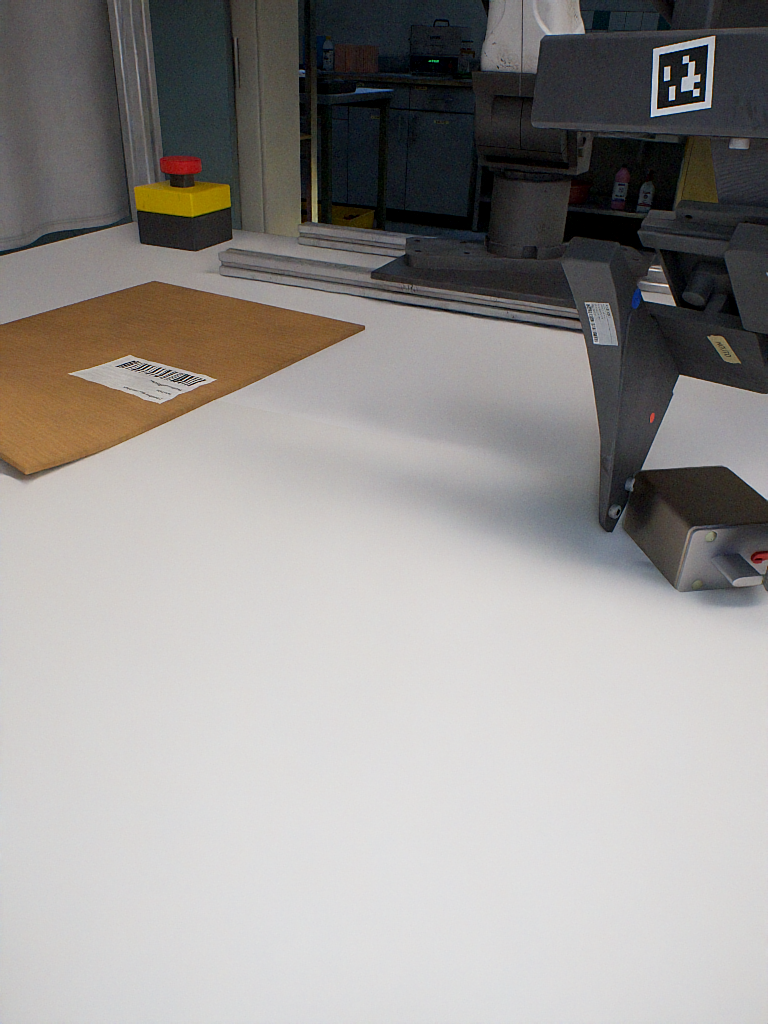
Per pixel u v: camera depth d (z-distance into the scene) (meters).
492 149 0.624
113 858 0.210
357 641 0.289
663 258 0.307
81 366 0.506
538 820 0.225
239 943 0.192
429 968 0.188
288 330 0.584
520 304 0.625
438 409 0.476
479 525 0.361
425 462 0.414
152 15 1.596
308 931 0.195
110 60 0.857
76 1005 0.178
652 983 0.187
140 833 0.217
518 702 0.265
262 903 0.201
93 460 0.403
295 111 1.847
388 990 0.183
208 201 0.796
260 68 1.695
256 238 0.858
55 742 0.244
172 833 0.218
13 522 0.351
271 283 0.705
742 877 0.212
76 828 0.218
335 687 0.268
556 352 0.571
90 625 0.292
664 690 0.272
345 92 3.667
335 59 5.336
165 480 0.388
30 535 0.342
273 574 0.323
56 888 0.202
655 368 0.339
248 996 0.181
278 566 0.328
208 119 1.677
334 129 5.479
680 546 0.316
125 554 0.332
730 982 0.188
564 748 0.248
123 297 0.642
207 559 0.331
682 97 0.229
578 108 0.251
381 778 0.236
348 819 0.223
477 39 5.419
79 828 0.218
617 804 0.231
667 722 0.259
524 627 0.299
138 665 0.275
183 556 0.332
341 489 0.386
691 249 0.283
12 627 0.290
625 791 0.235
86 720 0.252
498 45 0.565
